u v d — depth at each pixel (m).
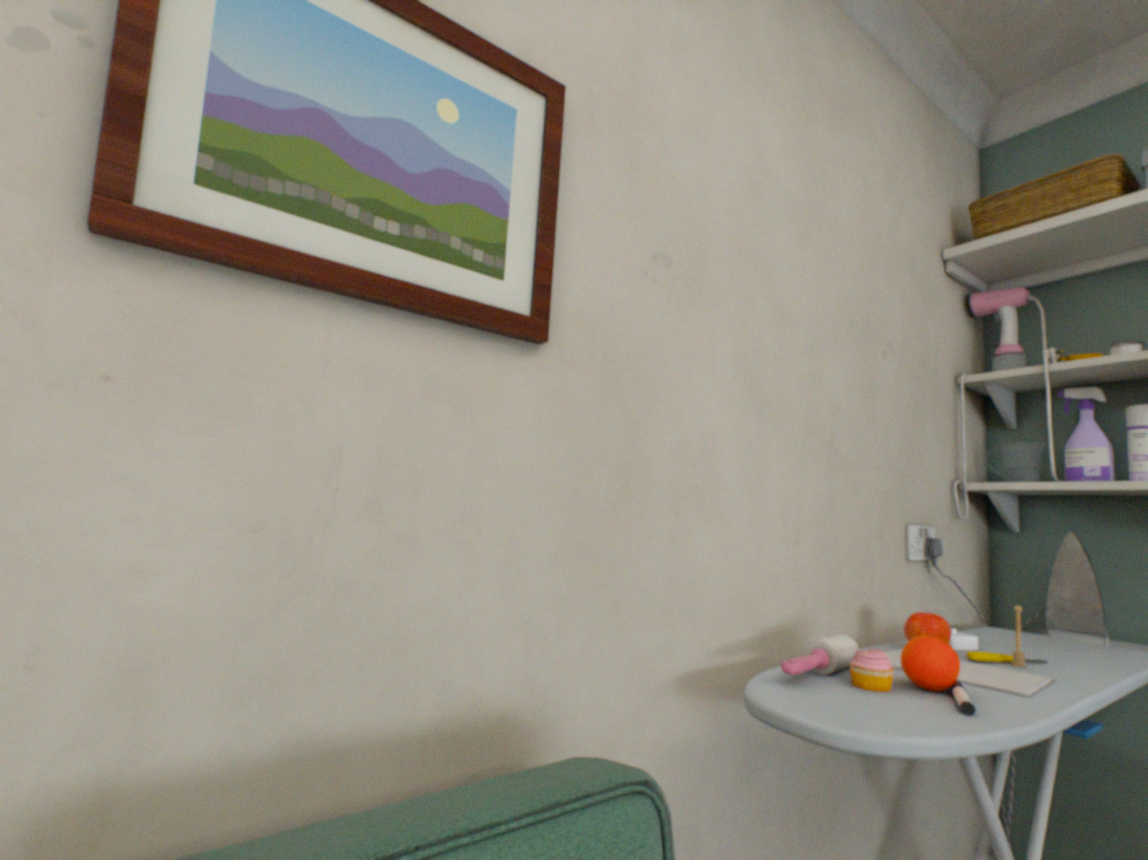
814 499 1.242
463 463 0.762
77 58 0.548
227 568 0.599
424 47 0.735
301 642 0.637
